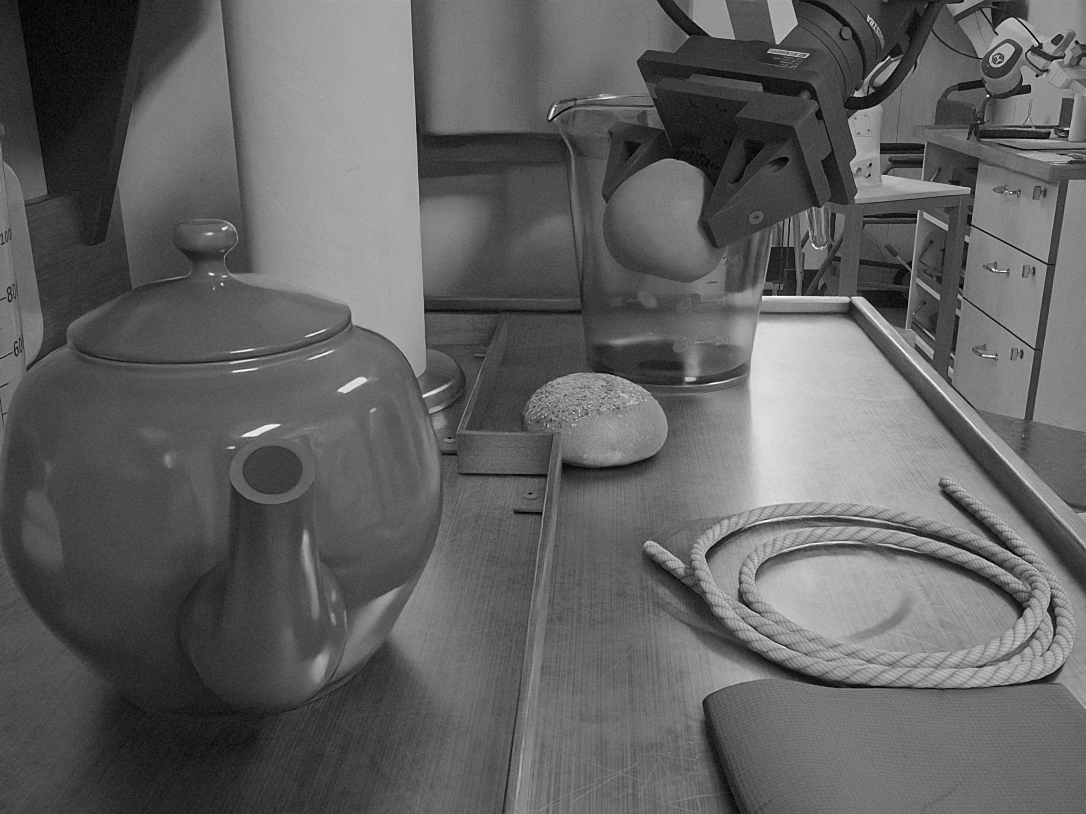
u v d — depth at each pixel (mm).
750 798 284
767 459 540
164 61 820
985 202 3018
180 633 293
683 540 454
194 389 296
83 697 348
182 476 287
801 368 687
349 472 307
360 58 548
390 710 340
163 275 875
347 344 332
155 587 290
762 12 483
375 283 587
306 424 300
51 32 729
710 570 428
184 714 333
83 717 337
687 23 515
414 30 727
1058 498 464
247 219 587
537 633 342
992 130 3291
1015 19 2924
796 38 490
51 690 351
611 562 435
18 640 381
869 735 312
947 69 4258
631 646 375
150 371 299
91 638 304
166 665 306
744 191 454
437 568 431
